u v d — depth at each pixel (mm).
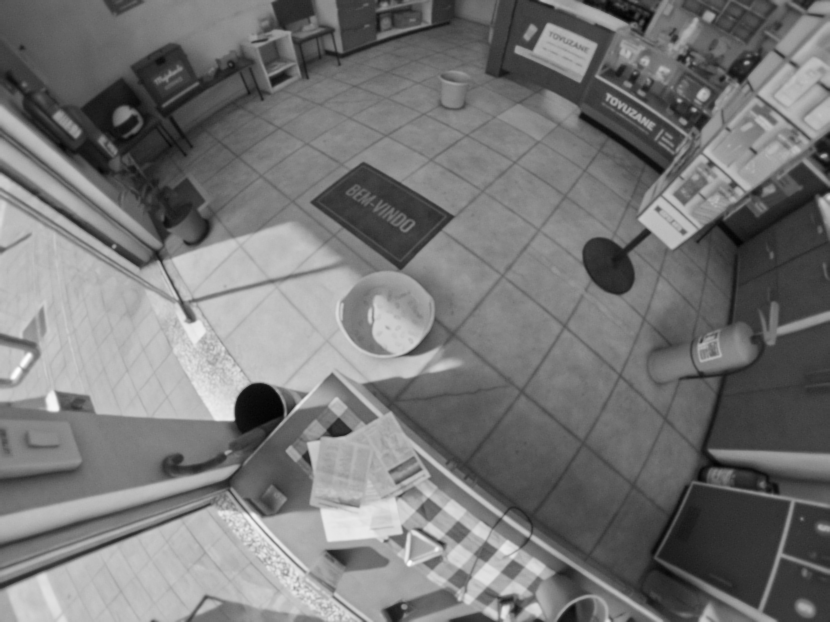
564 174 1854
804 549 378
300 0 1832
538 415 1257
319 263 1536
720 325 1431
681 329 1419
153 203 1170
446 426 1242
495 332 1407
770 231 1273
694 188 752
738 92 515
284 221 1645
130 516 308
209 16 1468
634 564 928
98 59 1071
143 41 1234
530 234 1631
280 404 1151
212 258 1551
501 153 1902
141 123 1475
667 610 733
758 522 571
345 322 1329
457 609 530
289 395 900
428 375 1327
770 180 1177
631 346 1380
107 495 257
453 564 584
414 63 2490
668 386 1288
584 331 1412
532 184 1792
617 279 1501
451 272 1524
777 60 343
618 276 1506
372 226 1622
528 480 1143
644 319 1442
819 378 625
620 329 1418
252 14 1718
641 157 2009
